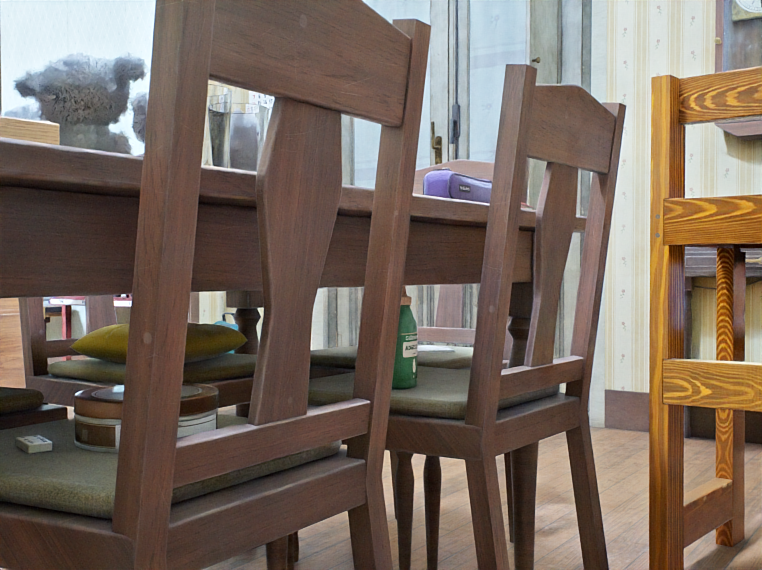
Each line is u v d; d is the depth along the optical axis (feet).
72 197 2.646
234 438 2.637
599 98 12.057
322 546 6.929
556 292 4.480
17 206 2.495
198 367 5.538
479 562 3.994
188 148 2.297
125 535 2.361
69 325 17.575
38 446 2.984
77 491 2.522
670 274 5.928
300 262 2.809
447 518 7.700
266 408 2.766
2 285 2.459
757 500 8.336
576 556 6.696
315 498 3.014
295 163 2.719
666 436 5.927
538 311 4.348
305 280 2.844
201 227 3.090
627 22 11.827
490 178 7.096
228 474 2.817
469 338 7.045
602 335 12.088
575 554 6.743
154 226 2.284
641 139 11.748
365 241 3.933
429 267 4.405
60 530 2.471
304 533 7.268
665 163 5.902
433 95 13.641
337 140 2.885
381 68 3.007
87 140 3.348
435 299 13.683
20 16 18.976
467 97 13.325
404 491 5.631
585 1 12.280
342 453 3.385
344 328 14.645
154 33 2.271
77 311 18.141
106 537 2.390
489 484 3.987
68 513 2.569
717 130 11.223
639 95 11.754
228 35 2.377
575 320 4.881
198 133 2.320
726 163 11.170
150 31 16.823
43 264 2.566
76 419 3.096
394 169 3.185
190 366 5.596
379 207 3.222
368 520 3.271
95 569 2.410
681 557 6.125
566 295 12.513
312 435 2.974
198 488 2.704
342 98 2.845
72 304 16.823
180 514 2.552
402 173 3.194
